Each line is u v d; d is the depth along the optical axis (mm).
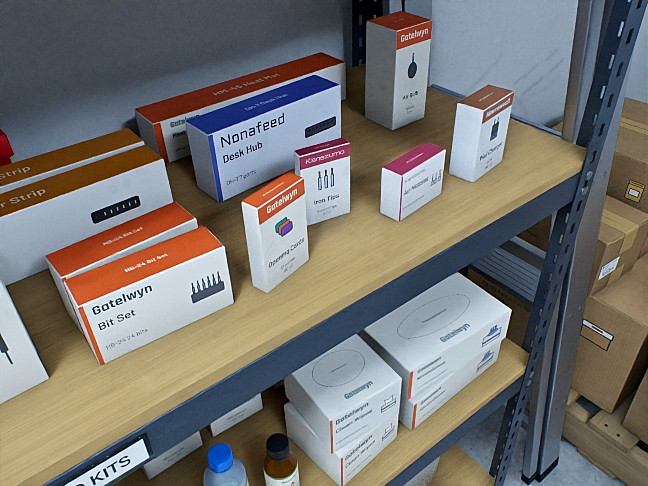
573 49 711
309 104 720
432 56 1195
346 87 959
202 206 691
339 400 765
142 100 851
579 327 1099
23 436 446
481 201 678
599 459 1414
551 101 1575
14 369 464
